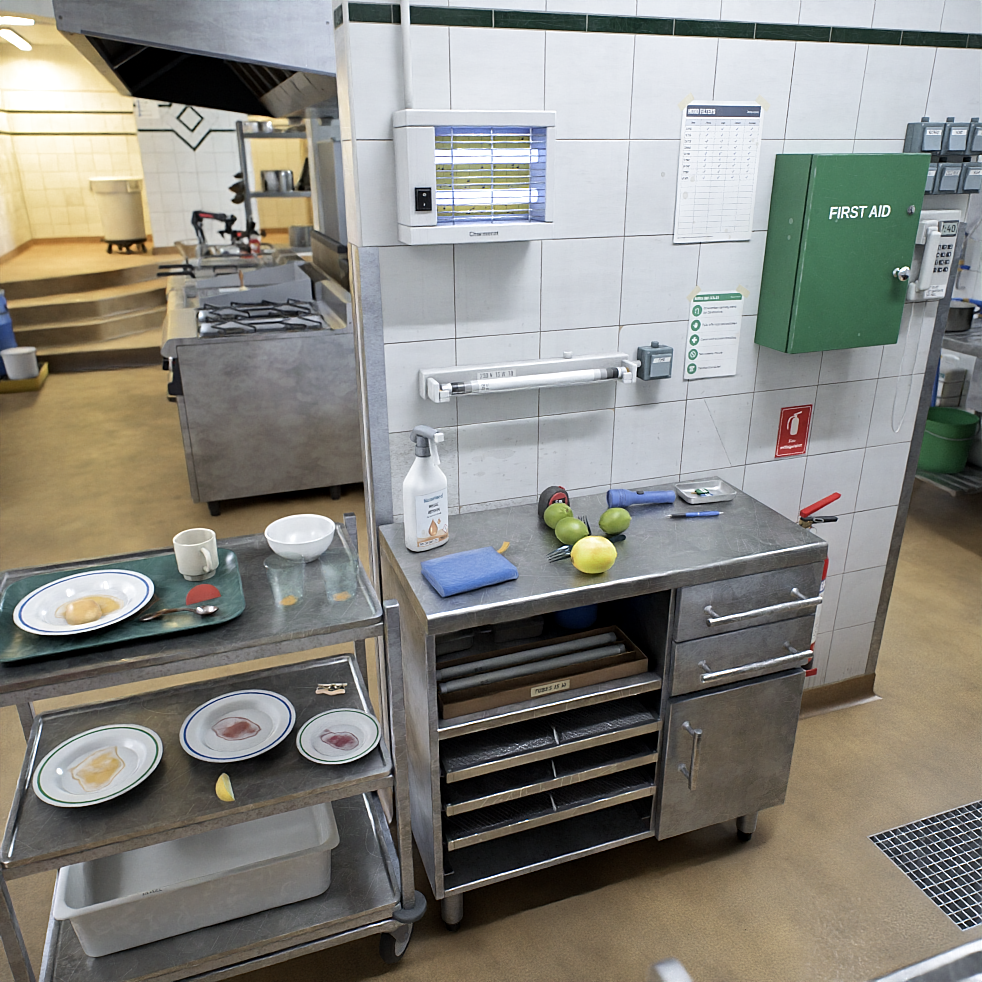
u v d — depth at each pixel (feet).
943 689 8.945
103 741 5.394
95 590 5.029
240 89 20.998
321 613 4.825
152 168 28.640
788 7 5.815
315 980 5.837
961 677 9.147
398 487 6.133
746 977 5.840
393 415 5.917
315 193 23.017
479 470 6.309
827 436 7.356
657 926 6.228
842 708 8.647
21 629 4.660
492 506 6.461
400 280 5.589
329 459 13.535
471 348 5.933
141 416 18.468
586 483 6.678
